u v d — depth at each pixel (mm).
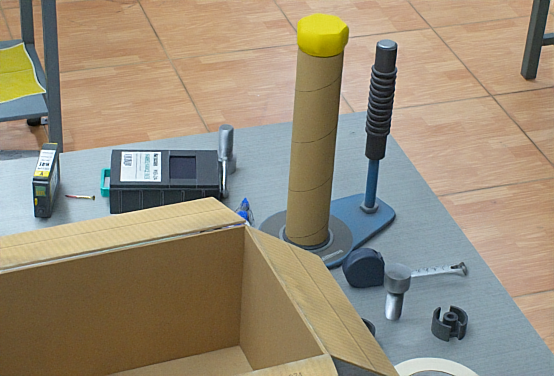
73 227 1427
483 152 3430
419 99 3629
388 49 1575
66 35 3814
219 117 3499
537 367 1500
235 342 1492
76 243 1371
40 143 3353
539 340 1538
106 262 1358
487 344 1527
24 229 1657
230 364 1471
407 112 3571
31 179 1744
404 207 1739
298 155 1571
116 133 3410
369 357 1304
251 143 1844
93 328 1401
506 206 3239
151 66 3697
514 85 3719
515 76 3760
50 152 1694
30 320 1363
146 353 1450
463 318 1540
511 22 4027
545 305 2938
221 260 1416
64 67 3666
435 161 3384
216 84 3636
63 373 1420
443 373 1449
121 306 1399
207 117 3496
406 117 3550
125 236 1380
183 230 1383
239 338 1491
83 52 3740
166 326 1439
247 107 3548
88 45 3774
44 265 1331
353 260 1572
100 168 1774
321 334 1274
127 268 1373
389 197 1756
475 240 3119
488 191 3287
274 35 3881
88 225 1430
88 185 1741
